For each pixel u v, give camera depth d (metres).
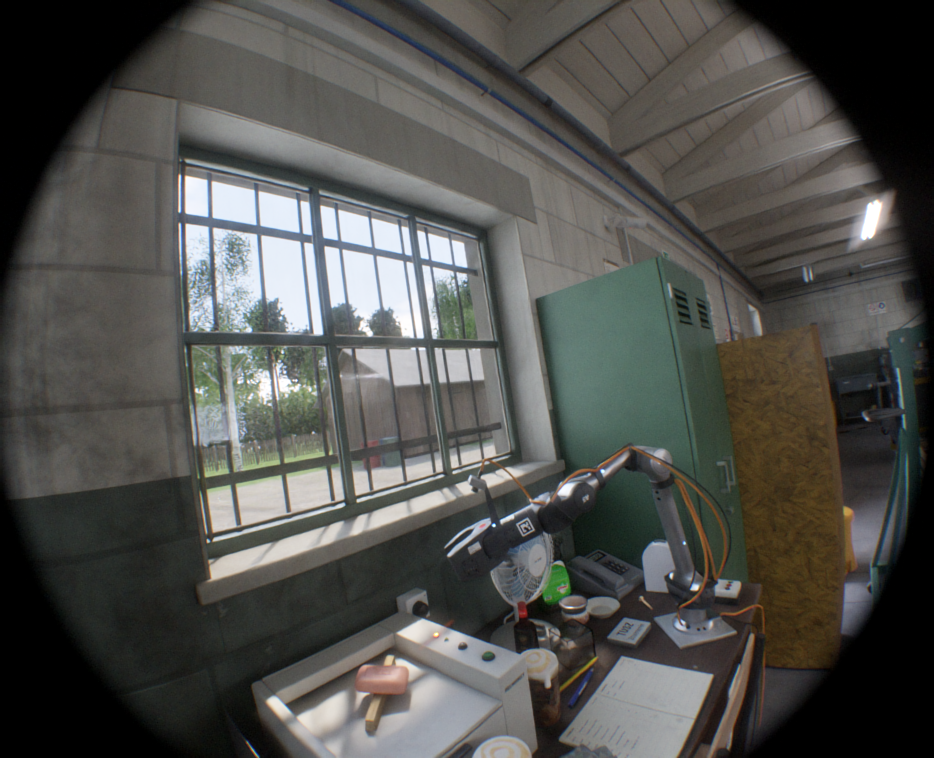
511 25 1.871
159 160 0.740
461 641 0.761
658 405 1.322
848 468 4.280
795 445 1.543
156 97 0.737
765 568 1.626
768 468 1.618
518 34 1.848
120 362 0.660
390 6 1.296
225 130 0.906
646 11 1.990
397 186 1.303
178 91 0.770
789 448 1.559
